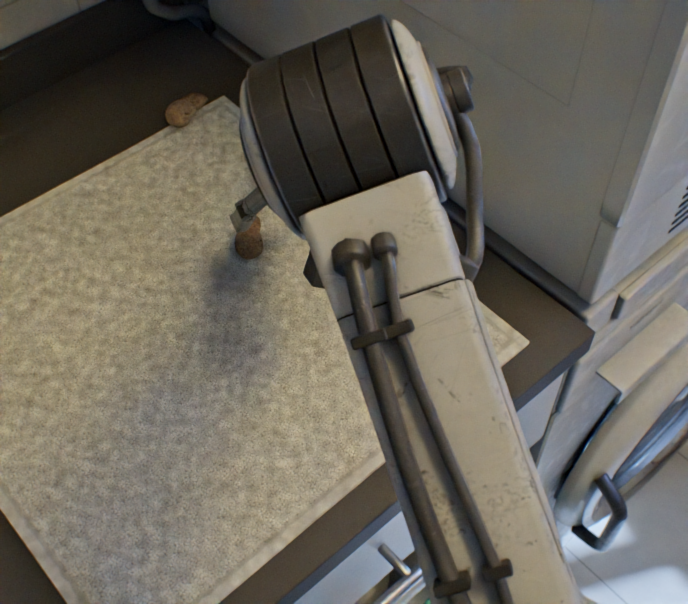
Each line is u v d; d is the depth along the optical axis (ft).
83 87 3.241
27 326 2.596
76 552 2.187
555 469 3.619
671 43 1.872
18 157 3.032
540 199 2.488
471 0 2.260
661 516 5.346
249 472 2.305
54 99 3.205
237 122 3.094
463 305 0.958
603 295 2.664
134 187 2.919
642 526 5.311
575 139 2.252
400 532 2.652
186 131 3.072
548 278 2.706
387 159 0.957
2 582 2.162
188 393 2.449
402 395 0.973
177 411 2.416
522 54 2.227
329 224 0.975
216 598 2.115
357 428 2.377
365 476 2.295
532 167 2.439
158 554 2.180
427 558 0.974
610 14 1.957
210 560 2.170
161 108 3.166
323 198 0.986
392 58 0.942
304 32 2.948
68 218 2.841
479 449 0.961
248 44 3.285
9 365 2.517
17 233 2.808
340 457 2.327
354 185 0.974
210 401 2.433
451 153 1.001
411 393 0.971
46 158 3.027
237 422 2.393
